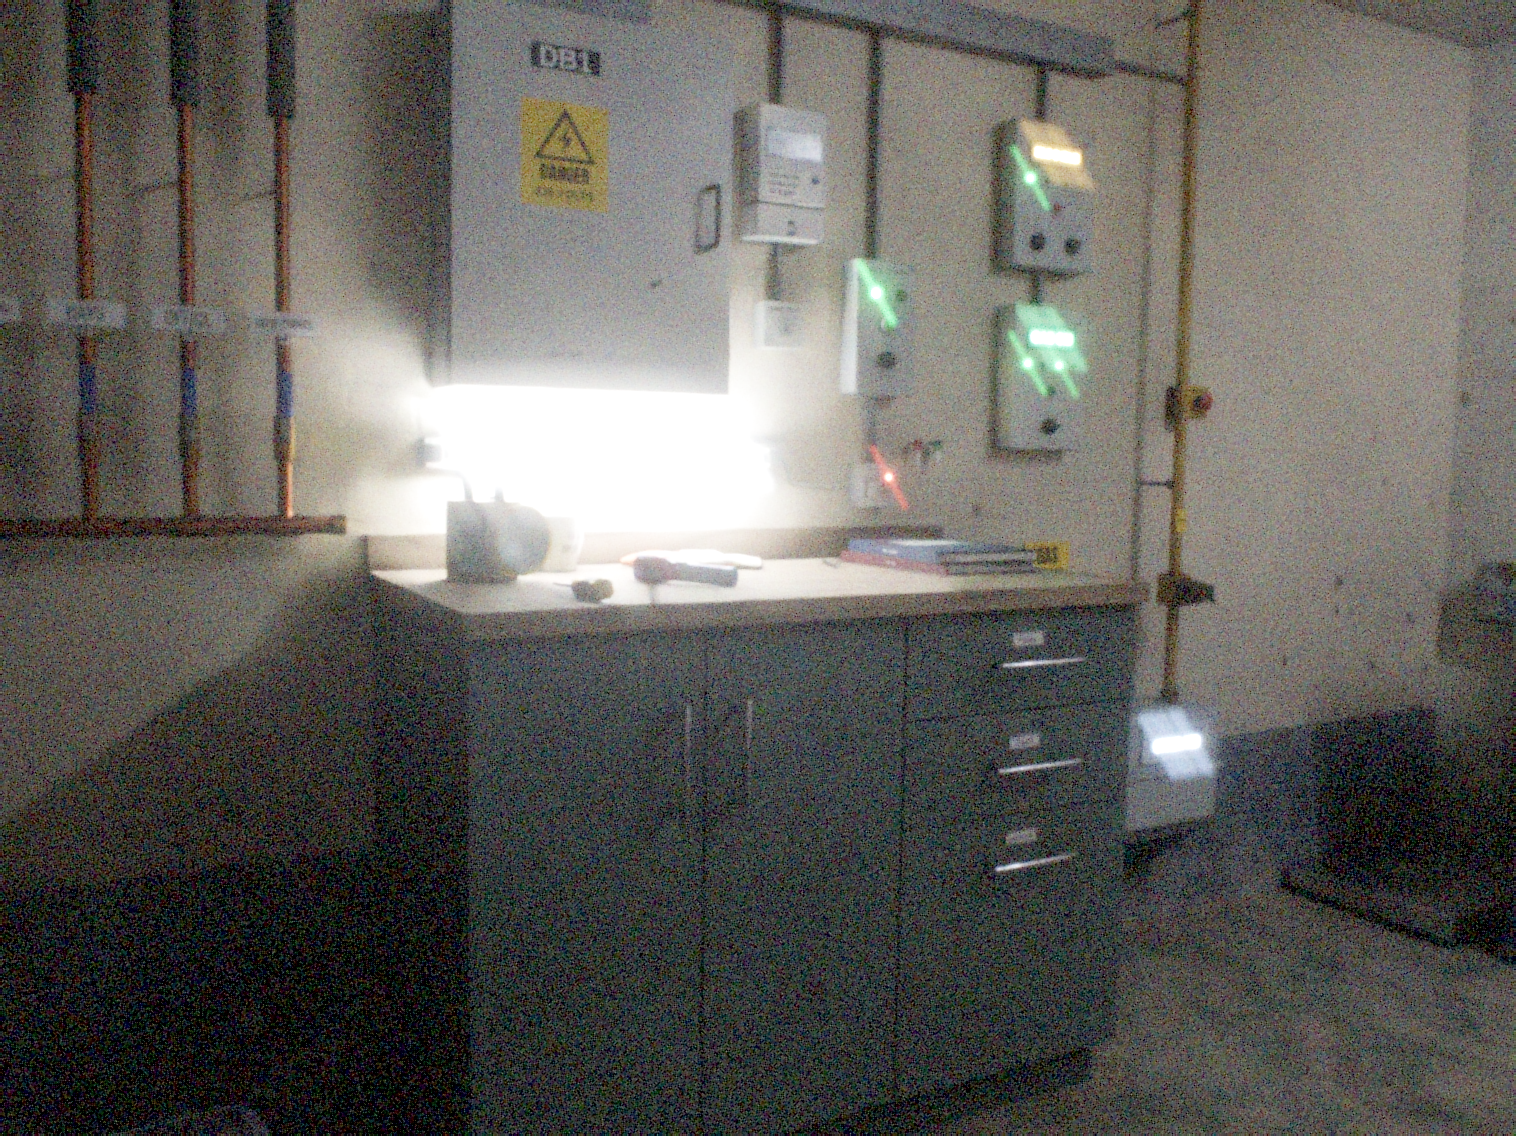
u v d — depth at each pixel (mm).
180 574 1934
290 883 2049
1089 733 2083
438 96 2014
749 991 1808
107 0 1821
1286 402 3093
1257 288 3012
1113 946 2151
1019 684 2002
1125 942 2862
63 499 1848
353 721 2078
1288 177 3035
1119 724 2114
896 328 2454
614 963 1702
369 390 2047
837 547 2476
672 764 1720
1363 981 2652
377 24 2006
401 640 1890
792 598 1765
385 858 2041
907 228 2520
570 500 2228
